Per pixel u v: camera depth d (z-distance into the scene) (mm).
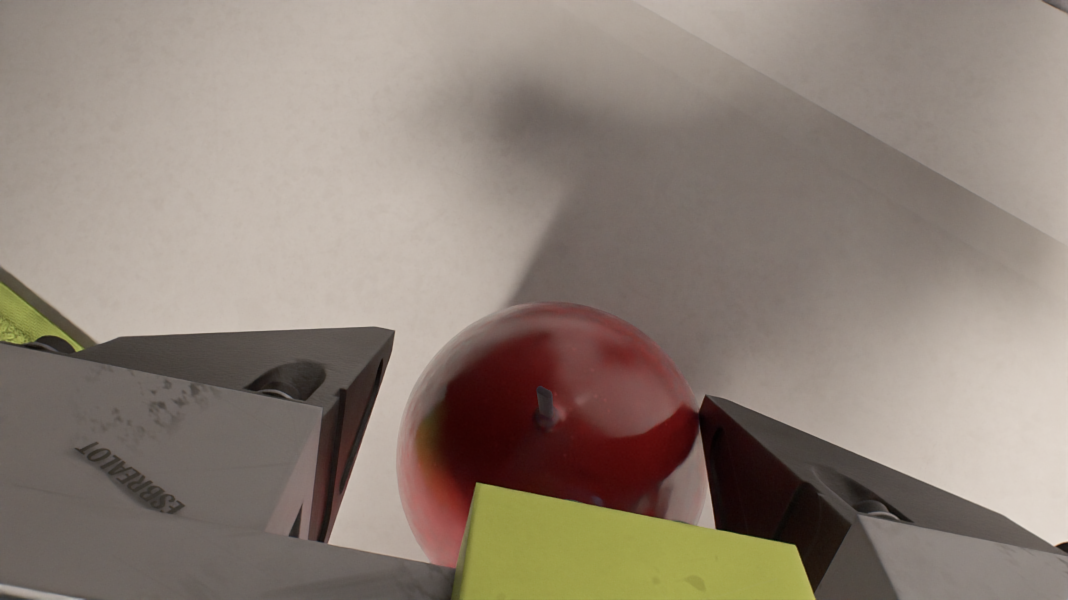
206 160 262
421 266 246
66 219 258
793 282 238
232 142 264
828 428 224
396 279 245
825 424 224
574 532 63
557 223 248
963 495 216
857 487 111
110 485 71
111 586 61
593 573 59
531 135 259
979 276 236
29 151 267
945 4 267
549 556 60
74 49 280
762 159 252
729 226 245
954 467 219
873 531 89
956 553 89
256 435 81
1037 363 227
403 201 254
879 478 117
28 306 244
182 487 73
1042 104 253
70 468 72
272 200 256
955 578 85
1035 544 100
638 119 259
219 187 259
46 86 275
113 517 67
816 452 126
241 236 253
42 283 251
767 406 227
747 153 253
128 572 62
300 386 107
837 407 226
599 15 273
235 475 76
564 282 242
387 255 248
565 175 254
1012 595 84
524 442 129
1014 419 222
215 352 107
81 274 251
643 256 243
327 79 270
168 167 262
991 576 86
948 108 254
